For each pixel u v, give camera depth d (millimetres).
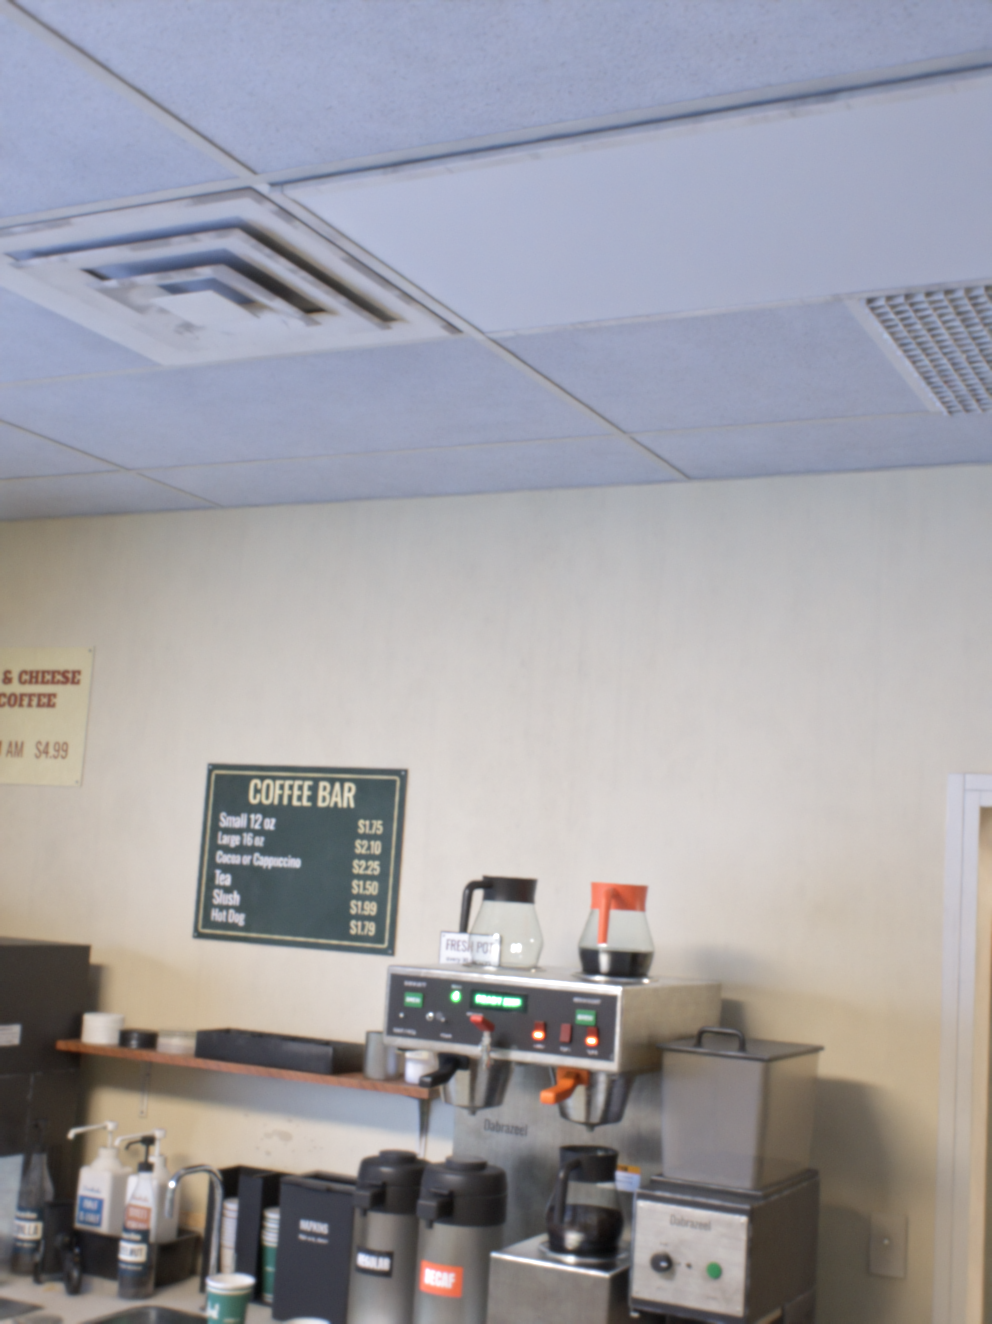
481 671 3686
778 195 2040
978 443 3104
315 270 2440
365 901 3728
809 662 3343
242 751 3951
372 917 3714
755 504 3447
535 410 3079
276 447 3470
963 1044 3085
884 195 2020
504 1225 3020
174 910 3973
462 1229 2951
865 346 2612
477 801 3642
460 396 3022
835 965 3228
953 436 3070
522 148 1967
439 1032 2942
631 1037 2827
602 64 1780
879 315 2443
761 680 3384
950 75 1736
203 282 2521
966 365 2629
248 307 2577
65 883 4139
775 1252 2799
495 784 3628
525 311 2508
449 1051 2931
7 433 3502
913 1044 3139
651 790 3458
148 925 4002
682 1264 2730
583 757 3541
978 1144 3114
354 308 2534
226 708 3992
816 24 1671
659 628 3505
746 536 3445
